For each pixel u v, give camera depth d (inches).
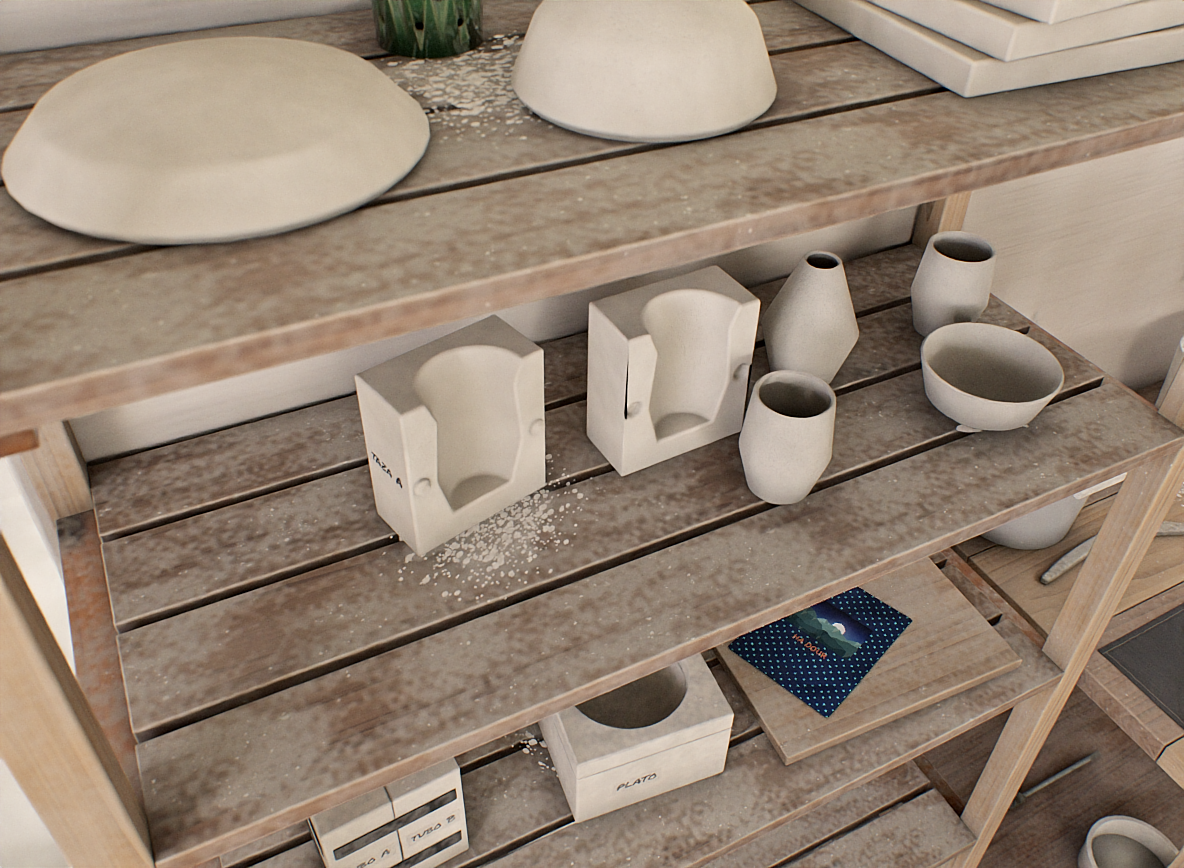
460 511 32.89
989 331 39.72
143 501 34.33
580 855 40.62
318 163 20.49
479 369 31.83
